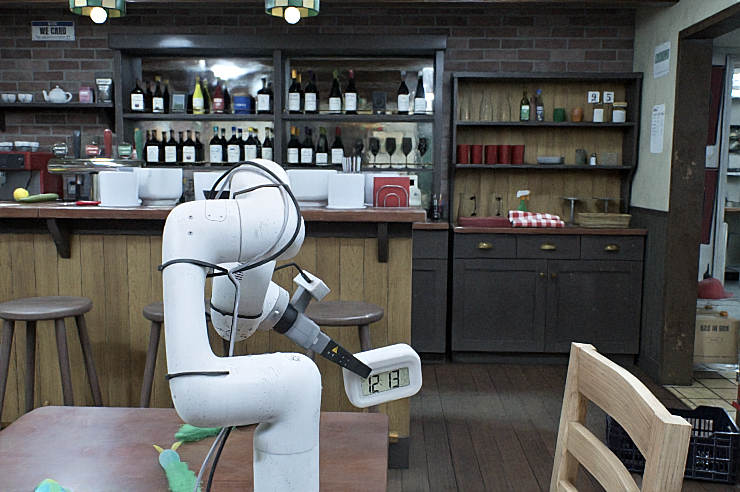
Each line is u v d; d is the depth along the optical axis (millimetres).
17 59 4915
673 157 4017
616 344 4505
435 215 4404
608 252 4440
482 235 4458
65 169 3207
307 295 1150
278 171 938
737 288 7677
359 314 2424
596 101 4715
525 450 3172
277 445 819
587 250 4444
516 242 4475
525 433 3378
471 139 4842
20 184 4677
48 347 2968
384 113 4706
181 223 834
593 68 4774
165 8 4834
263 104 4723
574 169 4840
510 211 4593
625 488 983
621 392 1065
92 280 2928
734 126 7941
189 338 792
